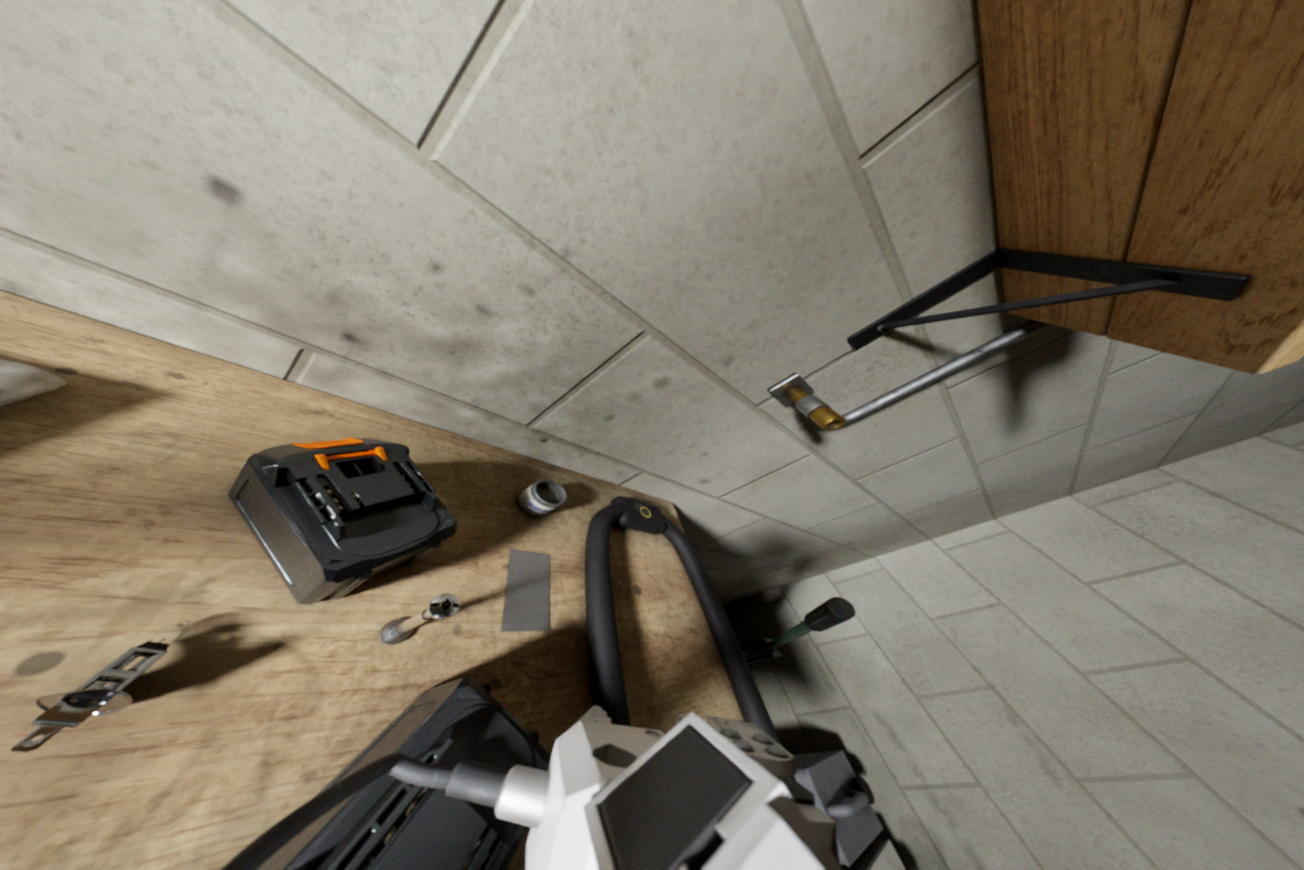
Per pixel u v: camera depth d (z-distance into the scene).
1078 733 0.781
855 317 0.336
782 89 0.195
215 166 0.182
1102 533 0.916
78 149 0.170
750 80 0.190
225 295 0.231
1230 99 0.147
